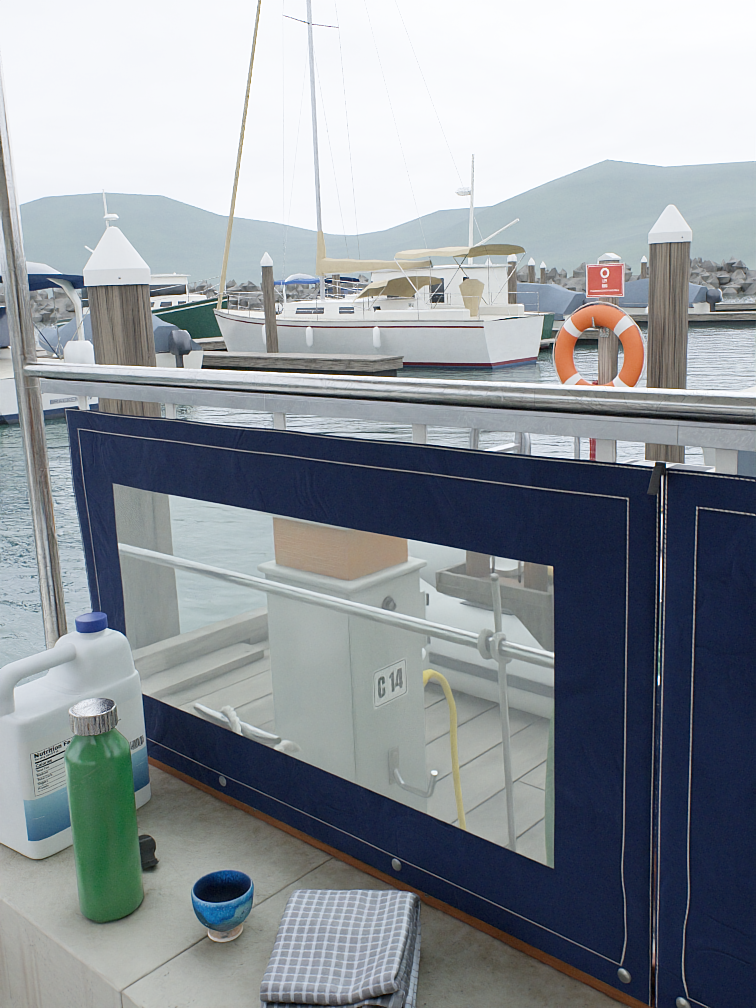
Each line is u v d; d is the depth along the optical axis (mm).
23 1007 1261
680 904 945
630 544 911
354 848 1259
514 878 1082
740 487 830
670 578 891
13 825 1335
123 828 1176
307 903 1093
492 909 1114
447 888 1157
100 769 1147
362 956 1012
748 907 897
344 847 1272
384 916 1066
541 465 960
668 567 890
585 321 6081
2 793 1337
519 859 1072
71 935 1169
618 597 930
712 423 826
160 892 1243
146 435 1406
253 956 1118
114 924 1185
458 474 1033
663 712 920
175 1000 1055
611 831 984
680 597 887
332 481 1164
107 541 1534
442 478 1049
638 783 952
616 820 977
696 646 885
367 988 960
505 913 1101
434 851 1160
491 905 1114
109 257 3859
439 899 1170
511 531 998
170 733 1505
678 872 940
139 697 1426
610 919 1004
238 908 1125
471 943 1124
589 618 956
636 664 930
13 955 1254
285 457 1213
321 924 1056
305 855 1310
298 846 1331
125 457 1455
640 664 928
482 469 1010
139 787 1439
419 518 1081
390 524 1112
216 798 1466
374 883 1243
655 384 6256
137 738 1428
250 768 1381
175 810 1437
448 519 1053
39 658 1342
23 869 1307
